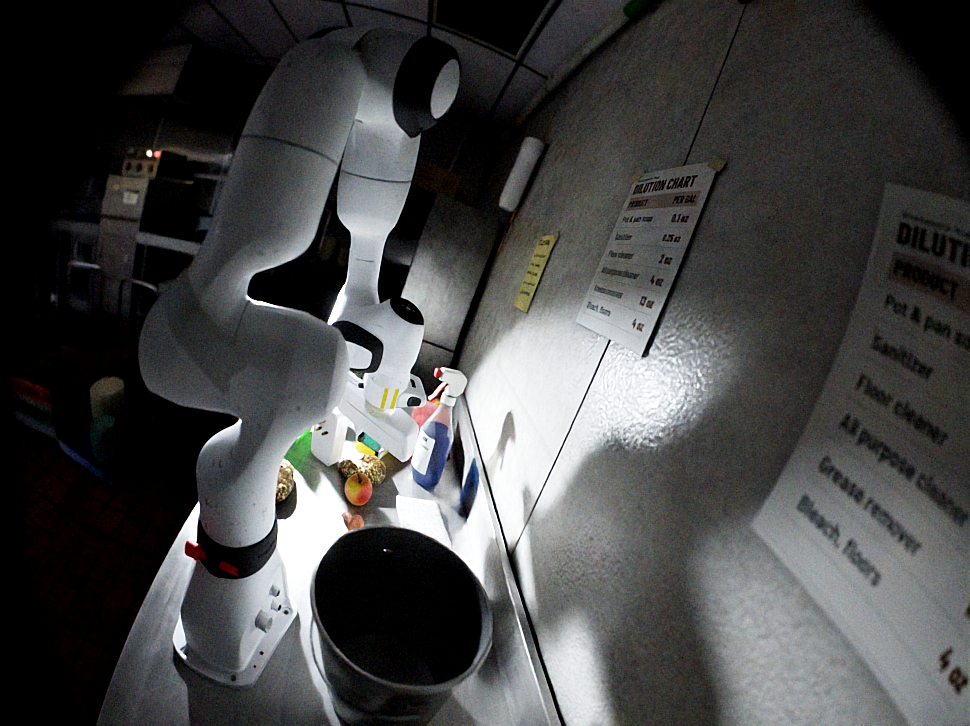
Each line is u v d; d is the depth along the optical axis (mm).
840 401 181
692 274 367
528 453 671
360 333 512
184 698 220
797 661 179
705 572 281
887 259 141
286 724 290
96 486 803
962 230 74
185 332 194
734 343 300
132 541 835
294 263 2457
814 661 167
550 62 1310
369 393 607
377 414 659
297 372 279
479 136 2653
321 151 205
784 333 247
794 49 195
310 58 148
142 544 871
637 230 480
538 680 428
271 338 259
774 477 239
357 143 319
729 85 314
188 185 1767
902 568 119
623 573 376
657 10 540
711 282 337
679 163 408
